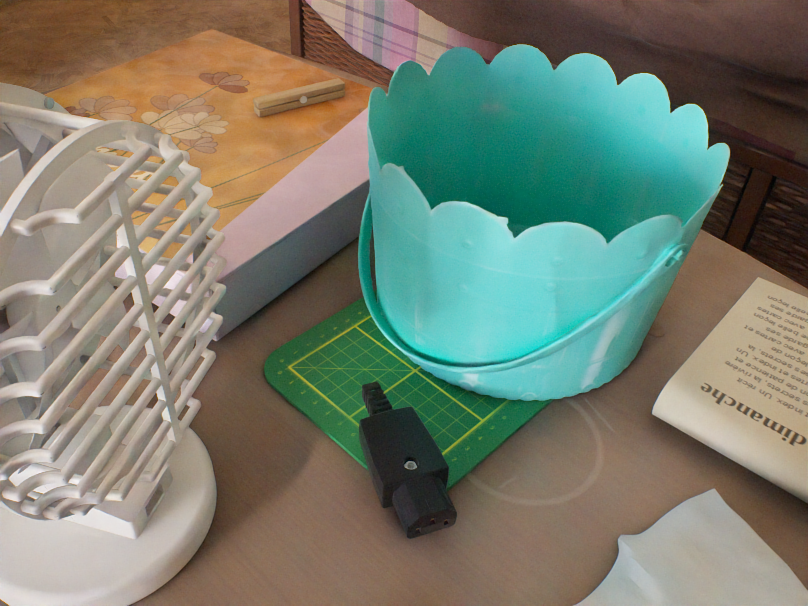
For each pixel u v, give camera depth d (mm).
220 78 603
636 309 384
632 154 468
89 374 230
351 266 504
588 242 334
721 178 374
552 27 1084
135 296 251
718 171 386
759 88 934
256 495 368
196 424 399
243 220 461
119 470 260
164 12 1917
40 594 309
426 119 475
